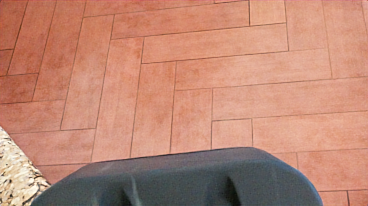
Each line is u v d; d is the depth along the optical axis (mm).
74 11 2039
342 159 1495
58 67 1894
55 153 1691
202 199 80
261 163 80
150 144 1643
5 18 2092
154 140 1648
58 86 1845
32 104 1822
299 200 80
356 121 1553
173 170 80
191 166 80
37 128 1761
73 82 1842
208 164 80
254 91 1679
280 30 1795
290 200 80
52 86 1850
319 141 1540
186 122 1663
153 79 1782
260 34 1802
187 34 1865
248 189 80
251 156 87
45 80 1871
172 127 1662
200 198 80
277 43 1767
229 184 81
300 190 80
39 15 2064
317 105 1607
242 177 80
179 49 1834
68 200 80
